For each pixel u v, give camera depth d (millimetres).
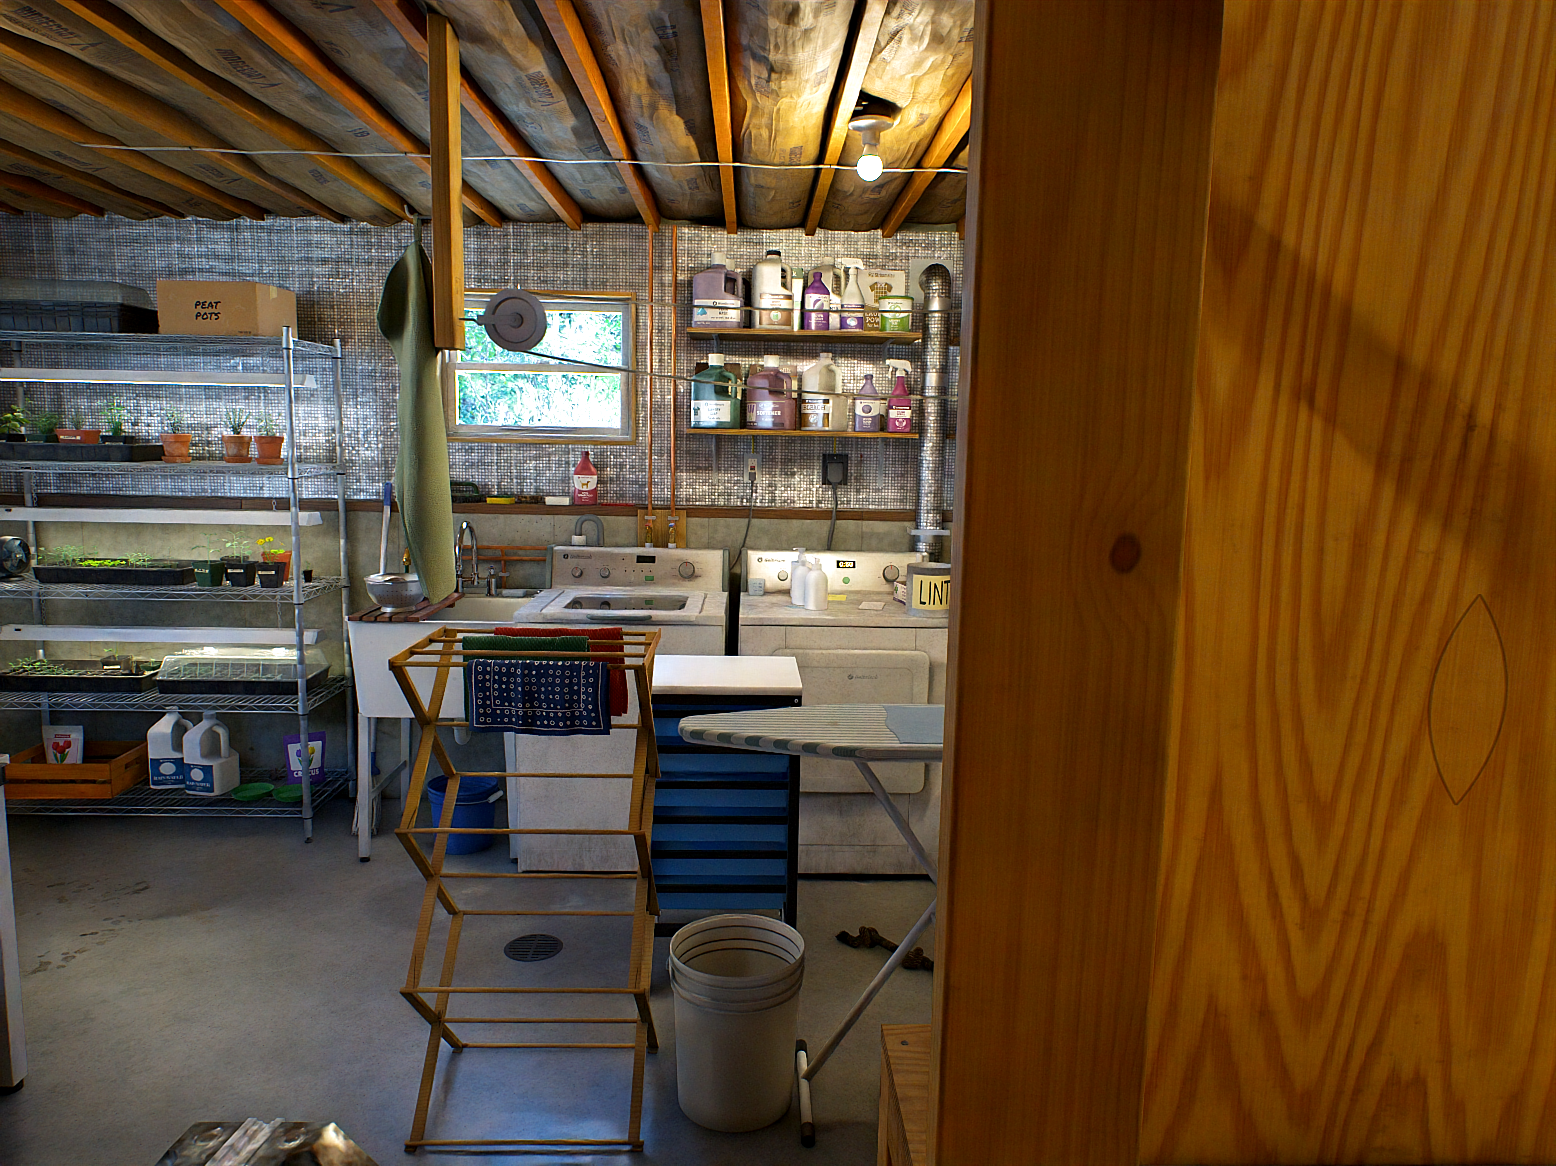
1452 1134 641
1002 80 391
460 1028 2659
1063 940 438
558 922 3246
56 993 2783
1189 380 408
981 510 413
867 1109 2372
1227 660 595
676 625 3446
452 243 2100
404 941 3105
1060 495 413
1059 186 397
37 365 4131
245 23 2082
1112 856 434
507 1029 2659
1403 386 577
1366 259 567
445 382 4235
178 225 4075
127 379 3753
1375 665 598
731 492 4281
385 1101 2364
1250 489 582
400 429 2178
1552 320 574
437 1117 2313
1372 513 586
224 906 3307
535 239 4120
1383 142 559
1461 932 622
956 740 426
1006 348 404
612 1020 2373
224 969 2924
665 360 4196
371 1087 2414
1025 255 400
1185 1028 626
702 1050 2267
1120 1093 449
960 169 3165
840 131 2730
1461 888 619
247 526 4128
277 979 2877
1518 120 559
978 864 433
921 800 3552
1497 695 603
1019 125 393
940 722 2317
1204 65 392
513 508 4161
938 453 4060
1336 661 597
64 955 2982
